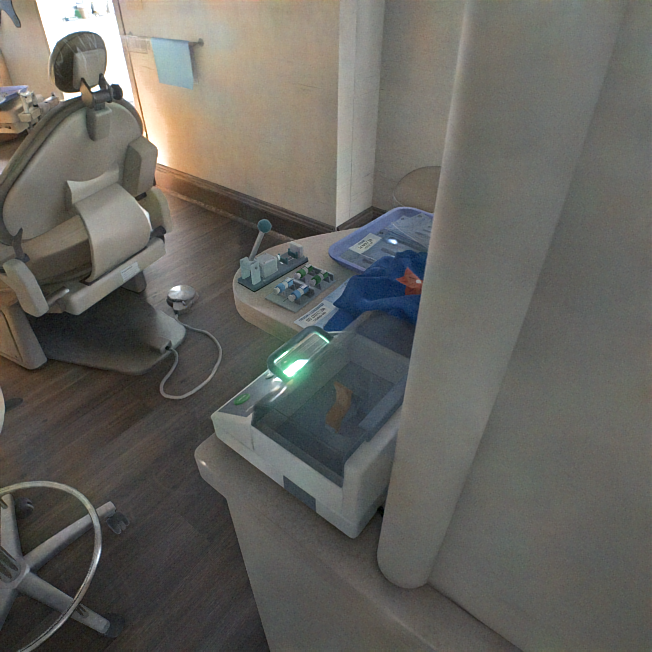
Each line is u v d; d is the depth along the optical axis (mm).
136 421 1608
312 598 532
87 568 1211
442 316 207
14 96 1869
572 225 167
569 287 180
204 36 2250
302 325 655
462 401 230
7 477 1423
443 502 293
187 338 1955
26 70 3638
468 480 282
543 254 178
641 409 186
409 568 360
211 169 2761
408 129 2184
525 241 171
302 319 666
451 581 360
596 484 220
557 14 125
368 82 2082
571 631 294
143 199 1838
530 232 169
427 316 217
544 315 193
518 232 169
